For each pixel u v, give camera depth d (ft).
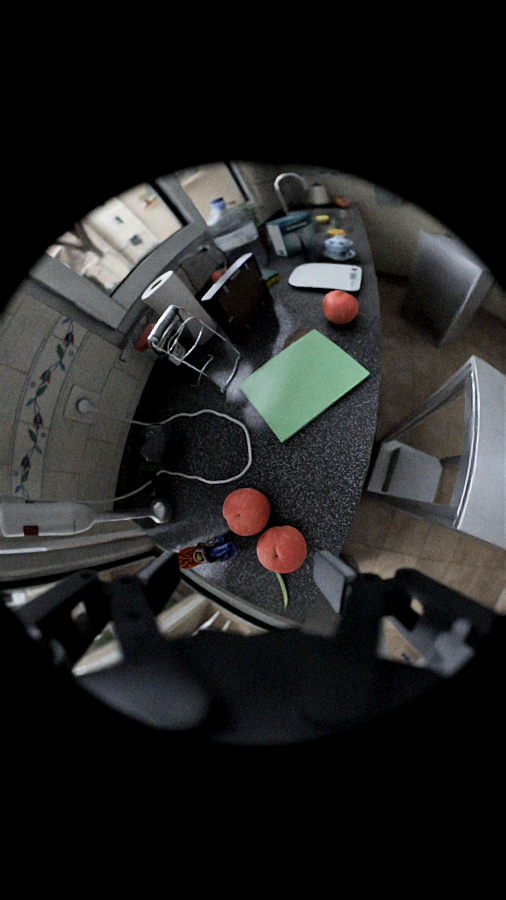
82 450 1.075
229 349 1.397
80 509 0.667
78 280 0.498
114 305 0.901
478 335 2.258
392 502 1.678
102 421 1.205
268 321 1.314
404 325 3.372
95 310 0.778
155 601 0.180
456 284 1.155
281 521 1.046
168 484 1.397
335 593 0.214
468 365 0.667
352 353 1.035
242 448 1.206
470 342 2.443
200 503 1.259
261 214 1.554
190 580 1.546
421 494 2.307
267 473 1.122
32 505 0.407
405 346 3.347
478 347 2.310
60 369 0.719
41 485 0.736
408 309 2.992
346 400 1.015
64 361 0.726
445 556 2.353
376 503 3.257
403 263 2.684
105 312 0.865
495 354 1.979
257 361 1.277
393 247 2.306
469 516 0.544
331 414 1.037
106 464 1.327
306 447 1.063
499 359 1.909
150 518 1.433
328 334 1.113
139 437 1.074
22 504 0.354
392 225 1.535
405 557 2.778
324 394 1.035
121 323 1.090
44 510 0.456
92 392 0.994
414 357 3.239
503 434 0.471
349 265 1.128
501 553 1.466
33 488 0.665
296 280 1.234
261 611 1.303
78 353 0.808
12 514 0.275
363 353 1.007
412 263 2.469
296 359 1.133
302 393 1.085
